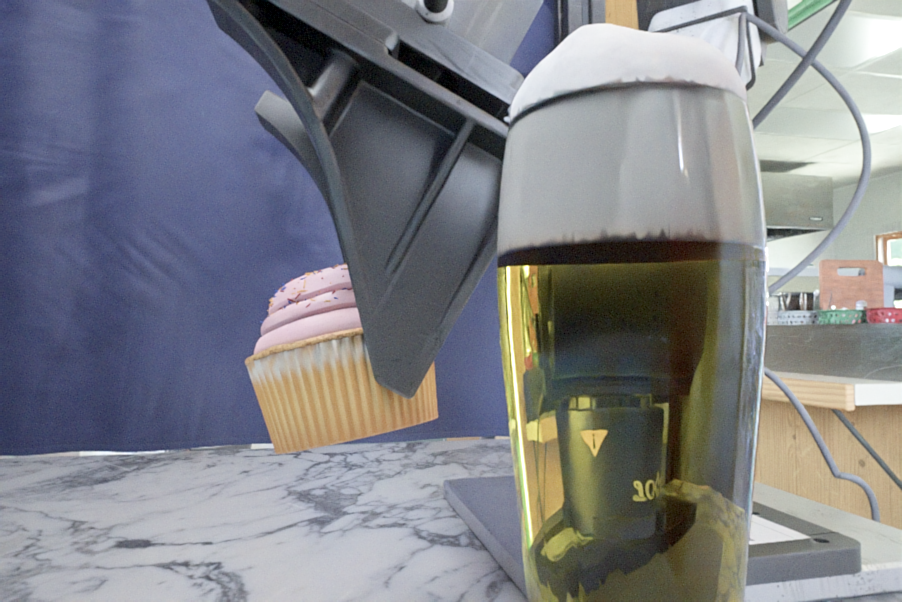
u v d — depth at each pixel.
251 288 0.609
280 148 0.615
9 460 0.528
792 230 6.538
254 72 0.617
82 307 0.571
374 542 0.322
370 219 0.185
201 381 0.590
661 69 0.095
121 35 0.581
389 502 0.397
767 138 5.271
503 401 0.649
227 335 0.602
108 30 0.582
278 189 0.614
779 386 0.371
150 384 0.568
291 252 0.611
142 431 0.564
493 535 0.298
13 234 0.555
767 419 1.714
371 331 0.184
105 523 0.354
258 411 0.606
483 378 0.650
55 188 0.566
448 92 0.171
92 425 0.567
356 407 0.187
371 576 0.277
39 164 0.562
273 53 0.167
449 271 0.188
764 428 1.725
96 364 0.569
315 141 0.173
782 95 0.281
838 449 1.482
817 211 5.998
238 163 0.611
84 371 0.569
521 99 0.108
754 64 0.419
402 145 0.186
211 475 0.472
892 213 6.412
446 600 0.252
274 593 0.259
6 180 0.557
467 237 0.188
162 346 0.574
